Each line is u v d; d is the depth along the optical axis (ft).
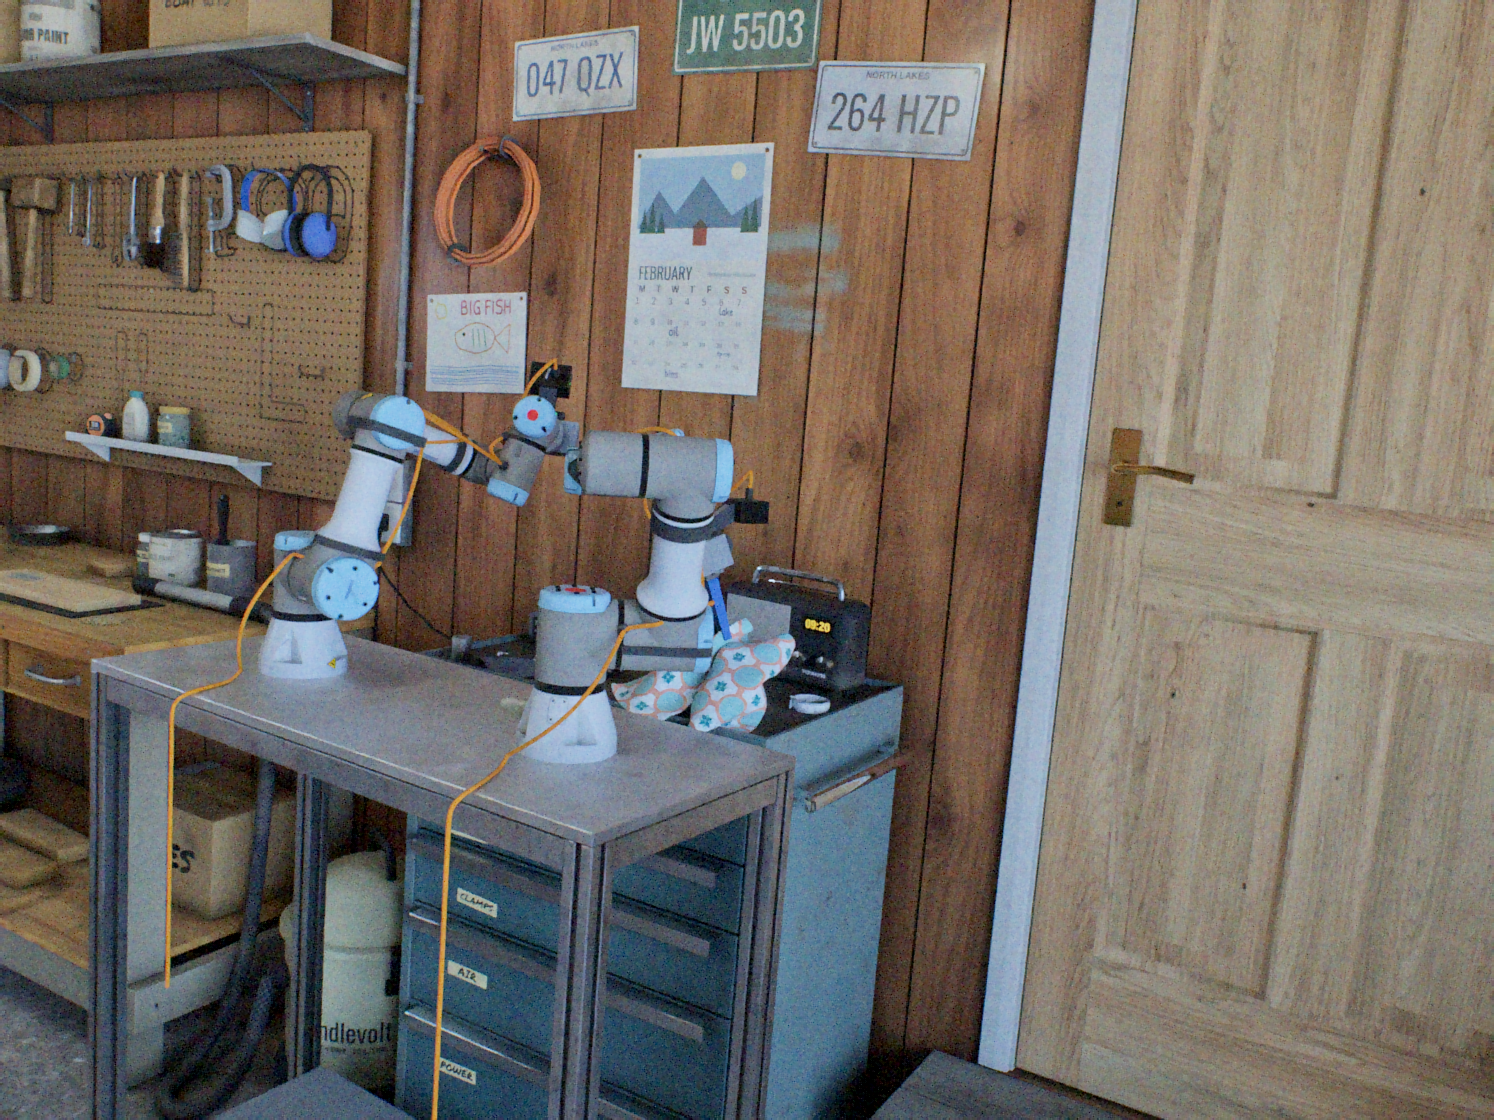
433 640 8.920
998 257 6.594
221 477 9.847
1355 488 5.815
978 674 6.832
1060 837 6.670
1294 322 5.904
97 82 9.714
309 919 7.262
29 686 8.221
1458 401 5.599
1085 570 6.490
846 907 6.714
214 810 8.936
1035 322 6.519
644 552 7.915
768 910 5.417
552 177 8.060
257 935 8.780
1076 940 6.669
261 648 6.124
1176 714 6.323
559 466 8.214
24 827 9.874
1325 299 5.829
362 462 5.797
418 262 8.712
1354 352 5.799
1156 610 6.356
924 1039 7.172
